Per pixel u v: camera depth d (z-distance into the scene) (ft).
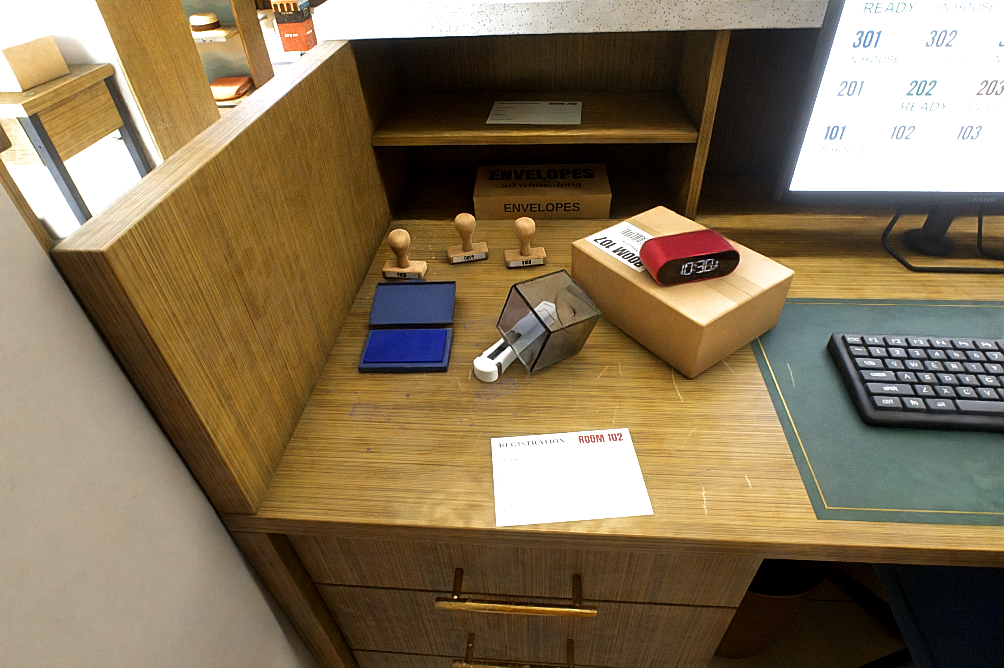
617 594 2.057
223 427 1.589
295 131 1.998
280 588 2.102
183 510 1.618
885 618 3.477
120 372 1.370
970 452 1.844
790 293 2.549
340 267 2.456
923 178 2.405
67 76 5.346
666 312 2.108
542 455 1.910
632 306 2.257
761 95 3.175
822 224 3.002
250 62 11.772
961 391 1.961
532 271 2.771
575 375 2.204
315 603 2.245
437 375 2.237
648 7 2.316
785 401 2.053
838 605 3.879
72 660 1.233
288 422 1.990
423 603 2.234
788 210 3.132
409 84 3.292
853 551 1.638
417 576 2.088
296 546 2.014
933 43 2.072
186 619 1.636
